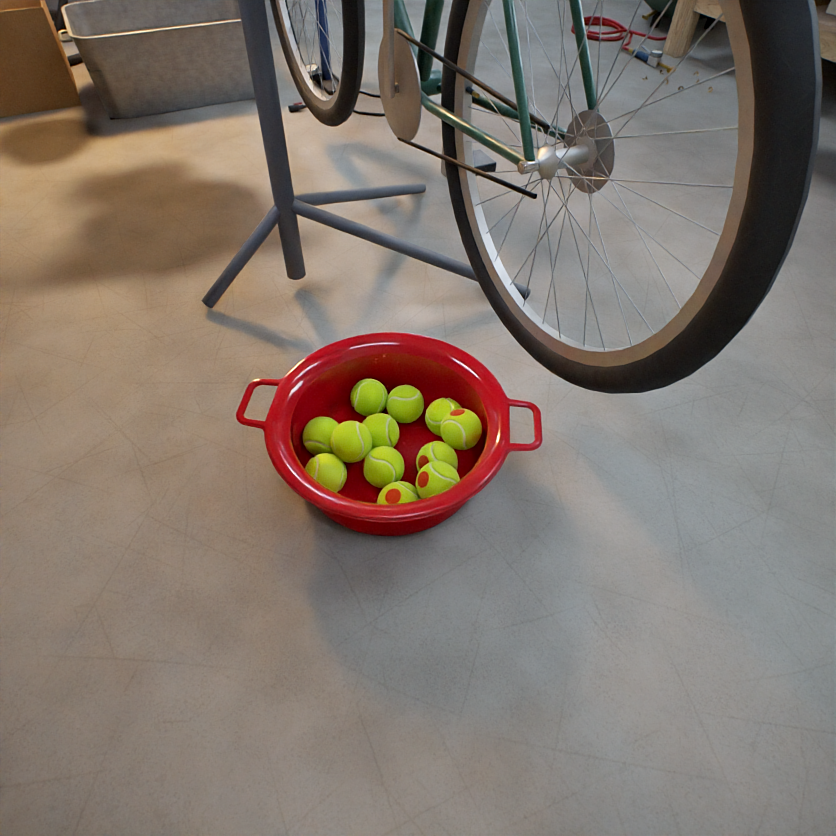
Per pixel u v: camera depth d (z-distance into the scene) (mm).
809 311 1258
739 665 760
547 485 945
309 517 899
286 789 661
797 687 743
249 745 690
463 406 999
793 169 490
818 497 937
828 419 1049
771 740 702
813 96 467
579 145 757
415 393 990
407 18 1027
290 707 719
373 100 2007
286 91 2051
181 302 1249
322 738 696
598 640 779
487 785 667
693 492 940
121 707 716
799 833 641
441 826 641
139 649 763
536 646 772
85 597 809
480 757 685
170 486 934
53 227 1441
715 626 794
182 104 1914
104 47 1708
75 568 838
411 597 815
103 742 690
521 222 1486
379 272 1332
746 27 483
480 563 851
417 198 1560
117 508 905
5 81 1815
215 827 637
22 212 1486
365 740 696
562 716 716
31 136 1782
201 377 1099
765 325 1224
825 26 1839
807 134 478
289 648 766
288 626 786
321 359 961
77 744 689
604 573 844
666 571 847
